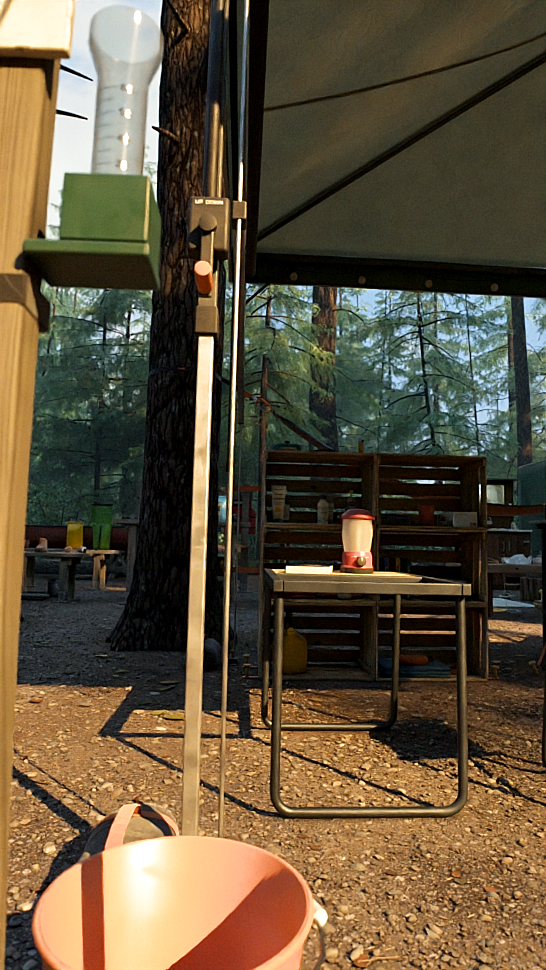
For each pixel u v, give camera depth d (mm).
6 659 468
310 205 2946
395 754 1698
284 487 2750
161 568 3341
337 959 828
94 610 5046
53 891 572
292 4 1755
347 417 22319
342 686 2513
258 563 11531
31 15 494
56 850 1112
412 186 2888
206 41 3694
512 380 25004
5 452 468
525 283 3267
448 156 2772
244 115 1136
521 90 2552
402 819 1277
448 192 2901
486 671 2646
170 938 661
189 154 3598
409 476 3040
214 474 3523
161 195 3653
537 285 3272
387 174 2854
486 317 27409
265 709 1881
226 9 1103
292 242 3148
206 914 667
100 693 2299
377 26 1930
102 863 640
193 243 1009
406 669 2647
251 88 1793
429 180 2861
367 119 2400
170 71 3665
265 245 3163
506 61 2352
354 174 2866
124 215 480
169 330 3498
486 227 3054
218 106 1055
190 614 990
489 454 13316
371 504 2777
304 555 2969
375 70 2128
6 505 465
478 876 1054
